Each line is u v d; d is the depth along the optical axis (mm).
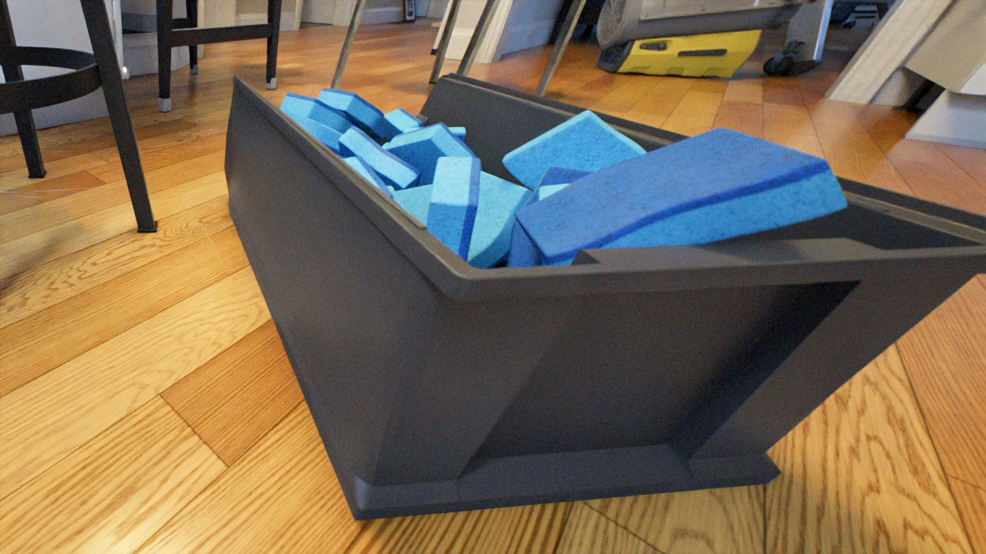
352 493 276
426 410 234
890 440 325
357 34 3220
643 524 273
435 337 205
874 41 1261
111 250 556
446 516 277
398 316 216
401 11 4454
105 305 460
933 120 962
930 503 285
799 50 1671
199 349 404
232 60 2032
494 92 502
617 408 270
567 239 229
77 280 499
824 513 279
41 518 275
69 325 432
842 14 4243
